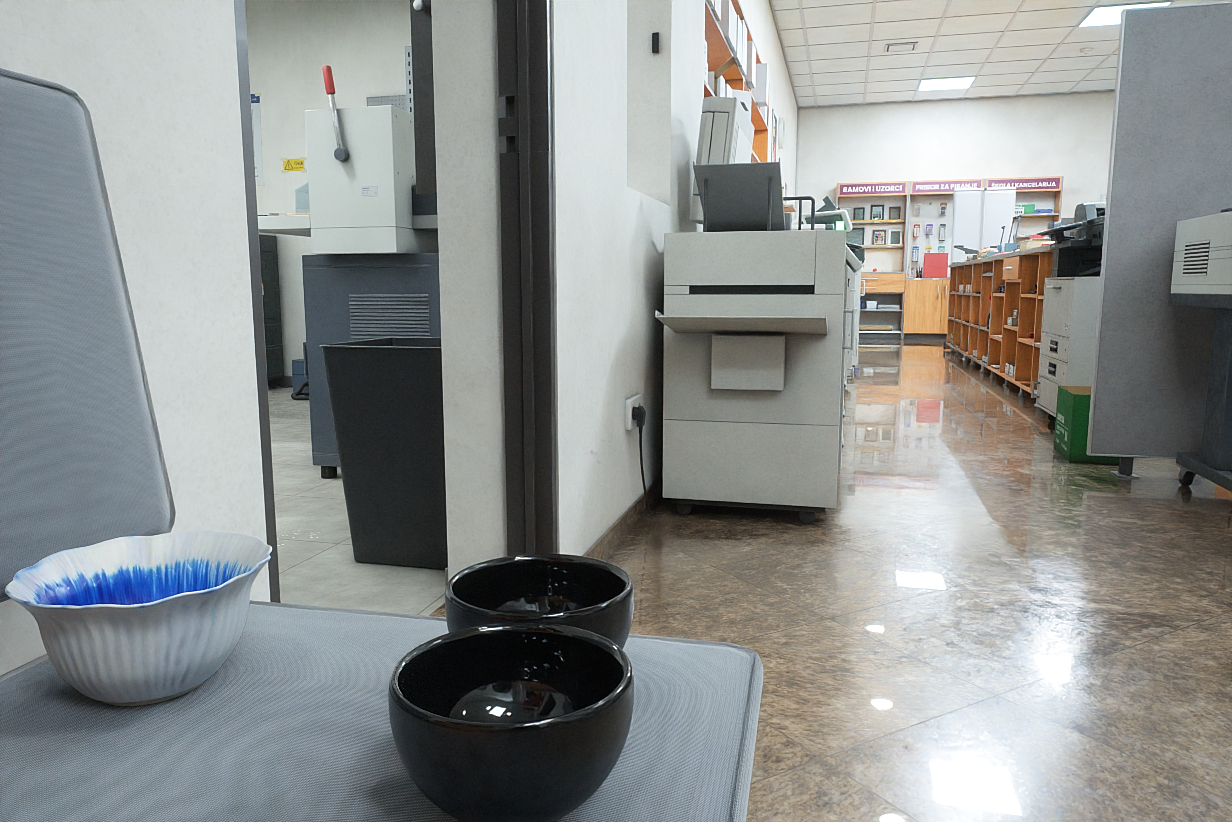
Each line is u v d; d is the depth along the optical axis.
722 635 1.742
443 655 0.375
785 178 9.850
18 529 0.492
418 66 2.494
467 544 1.917
